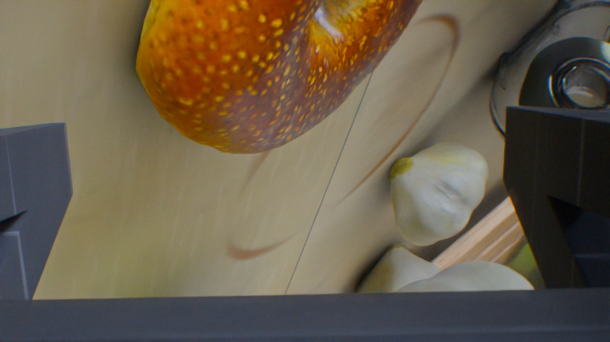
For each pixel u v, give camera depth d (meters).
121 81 0.259
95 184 0.286
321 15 0.272
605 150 0.104
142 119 0.280
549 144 0.121
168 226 0.341
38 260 0.134
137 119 0.278
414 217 0.465
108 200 0.298
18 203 0.127
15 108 0.234
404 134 0.452
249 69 0.236
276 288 0.475
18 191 0.127
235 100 0.243
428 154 0.468
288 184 0.393
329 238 0.480
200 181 0.334
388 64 0.382
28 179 0.130
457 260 0.633
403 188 0.467
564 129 0.116
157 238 0.341
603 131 0.105
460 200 0.455
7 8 0.208
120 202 0.304
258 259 0.428
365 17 0.277
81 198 0.286
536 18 0.479
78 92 0.248
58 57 0.233
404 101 0.424
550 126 0.121
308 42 0.251
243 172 0.354
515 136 0.134
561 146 0.117
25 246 0.130
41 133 0.135
